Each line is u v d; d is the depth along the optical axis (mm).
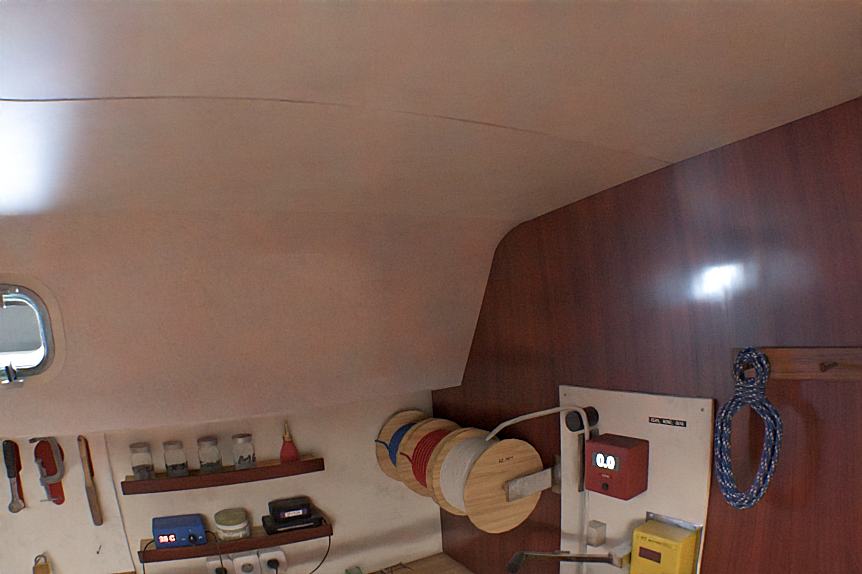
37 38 285
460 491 1073
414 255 1187
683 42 398
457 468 1105
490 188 889
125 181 609
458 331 1378
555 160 762
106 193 635
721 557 704
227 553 1164
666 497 820
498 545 1337
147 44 331
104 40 309
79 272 807
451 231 1169
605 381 988
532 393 1199
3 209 590
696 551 738
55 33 284
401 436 1427
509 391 1281
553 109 568
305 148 618
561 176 851
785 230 619
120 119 442
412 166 735
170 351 981
